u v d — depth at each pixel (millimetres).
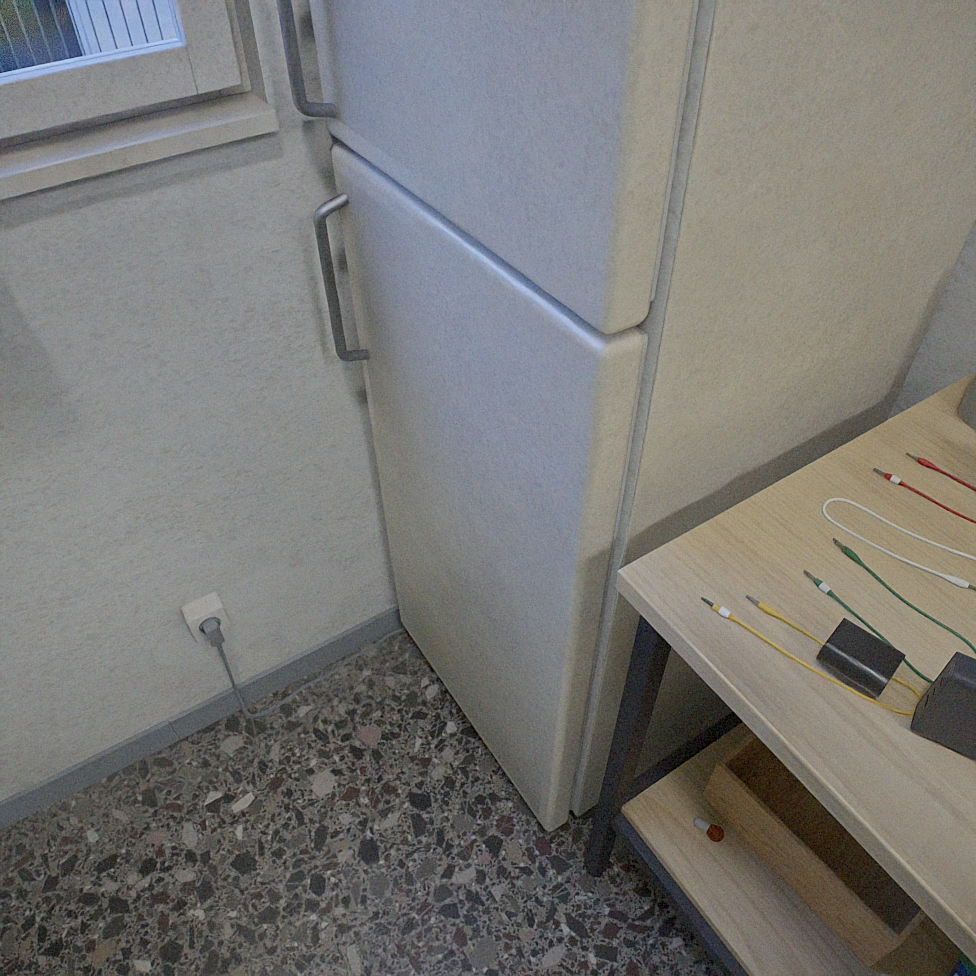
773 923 1023
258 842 1402
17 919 1304
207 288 1025
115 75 828
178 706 1502
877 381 959
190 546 1277
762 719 633
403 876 1358
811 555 754
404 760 1514
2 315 902
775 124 576
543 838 1403
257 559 1380
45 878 1354
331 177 1027
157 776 1493
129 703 1421
